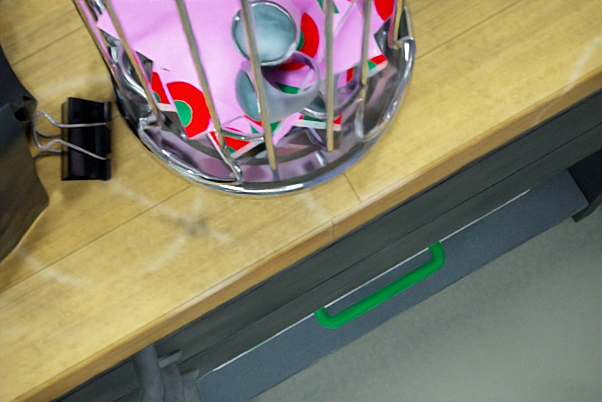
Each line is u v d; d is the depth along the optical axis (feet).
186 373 3.410
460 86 2.223
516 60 2.228
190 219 2.197
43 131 2.222
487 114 2.215
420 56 2.231
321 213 2.195
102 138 2.202
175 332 2.814
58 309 2.179
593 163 4.744
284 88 1.904
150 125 2.103
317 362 5.296
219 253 2.188
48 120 2.225
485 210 3.630
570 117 2.987
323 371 5.290
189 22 1.503
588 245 5.347
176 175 2.196
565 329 5.299
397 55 2.206
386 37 2.210
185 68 1.923
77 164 2.165
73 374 2.185
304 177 2.179
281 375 4.963
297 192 2.187
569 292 5.321
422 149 2.208
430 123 2.214
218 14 1.913
